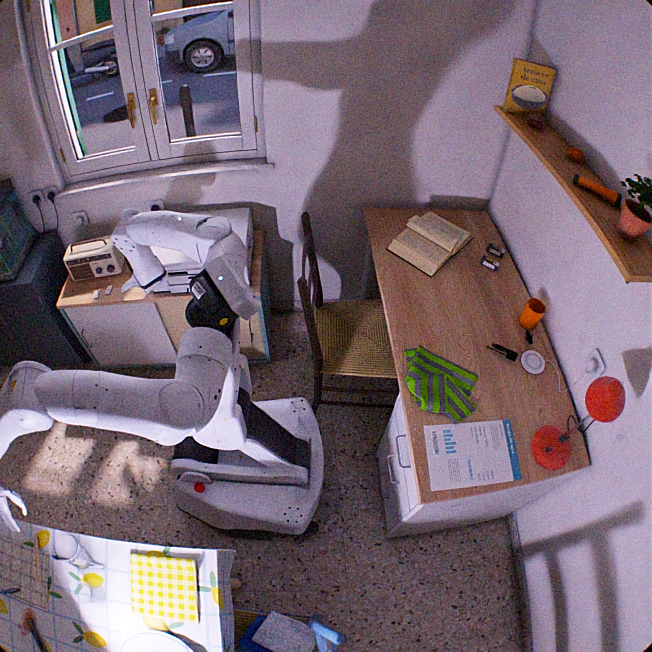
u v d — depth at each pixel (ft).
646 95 2.295
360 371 5.535
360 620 4.665
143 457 6.089
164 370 7.116
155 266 4.008
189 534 5.380
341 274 7.363
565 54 3.298
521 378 4.345
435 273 5.266
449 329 4.747
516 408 4.115
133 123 4.666
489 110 4.856
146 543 5.209
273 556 5.265
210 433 3.613
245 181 5.669
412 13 3.746
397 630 4.545
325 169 5.622
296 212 6.206
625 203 2.596
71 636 2.359
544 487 4.067
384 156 5.493
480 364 4.458
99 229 5.990
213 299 2.553
